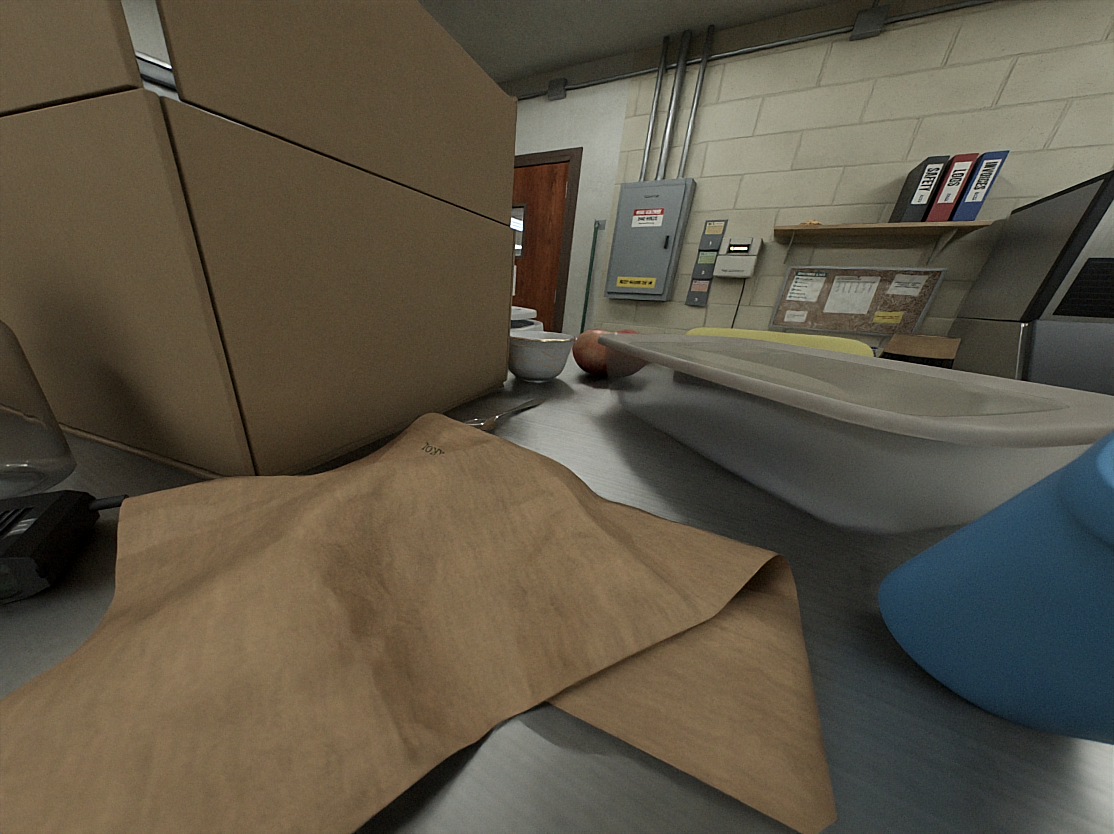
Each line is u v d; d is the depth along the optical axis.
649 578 0.115
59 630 0.109
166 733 0.063
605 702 0.093
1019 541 0.076
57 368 0.207
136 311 0.161
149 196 0.133
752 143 1.838
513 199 2.520
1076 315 1.154
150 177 0.129
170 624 0.079
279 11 0.144
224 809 0.059
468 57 0.240
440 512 0.131
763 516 0.189
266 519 0.123
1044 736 0.096
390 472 0.136
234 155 0.142
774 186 1.849
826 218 1.794
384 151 0.200
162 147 0.124
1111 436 0.071
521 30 1.843
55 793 0.055
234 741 0.065
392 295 0.230
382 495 0.130
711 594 0.117
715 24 1.730
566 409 0.344
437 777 0.081
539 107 2.257
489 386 0.373
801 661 0.105
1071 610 0.069
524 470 0.151
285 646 0.079
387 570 0.112
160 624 0.080
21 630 0.108
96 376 0.194
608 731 0.090
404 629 0.101
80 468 0.197
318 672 0.078
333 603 0.091
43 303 0.187
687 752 0.085
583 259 2.417
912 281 1.710
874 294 1.787
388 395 0.247
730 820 0.077
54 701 0.066
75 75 0.125
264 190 0.154
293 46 0.151
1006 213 1.527
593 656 0.097
